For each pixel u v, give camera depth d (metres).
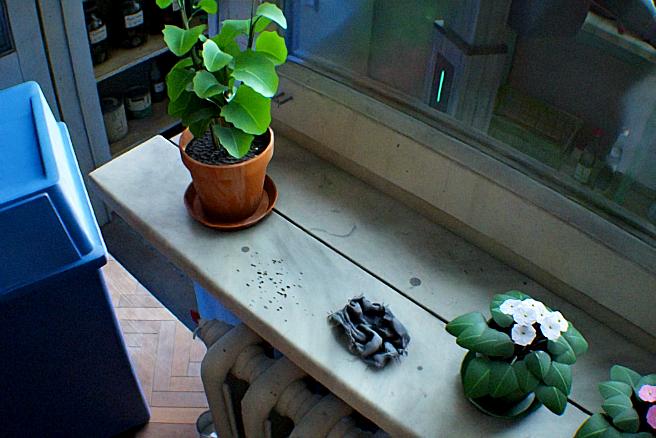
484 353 0.507
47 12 1.371
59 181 0.860
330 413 0.749
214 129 0.630
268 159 0.694
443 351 0.612
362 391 0.570
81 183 1.084
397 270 0.699
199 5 0.577
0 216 0.806
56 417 1.190
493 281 0.693
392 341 0.608
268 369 0.804
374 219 0.766
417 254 0.721
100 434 1.336
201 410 1.477
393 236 0.744
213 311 1.132
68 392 1.156
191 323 1.686
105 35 1.901
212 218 0.746
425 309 0.661
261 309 0.643
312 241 0.729
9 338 0.955
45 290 0.935
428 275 0.696
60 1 1.387
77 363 1.111
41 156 0.955
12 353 0.983
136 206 0.759
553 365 0.495
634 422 0.440
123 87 2.357
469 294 0.675
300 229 0.745
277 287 0.669
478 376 0.498
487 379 0.494
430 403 0.562
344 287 0.675
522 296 0.569
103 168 0.819
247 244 0.718
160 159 0.840
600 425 0.454
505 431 0.538
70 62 1.526
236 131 0.648
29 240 0.856
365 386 0.575
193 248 0.707
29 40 1.316
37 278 0.891
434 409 0.557
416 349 0.613
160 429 1.420
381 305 0.634
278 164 0.844
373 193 0.806
